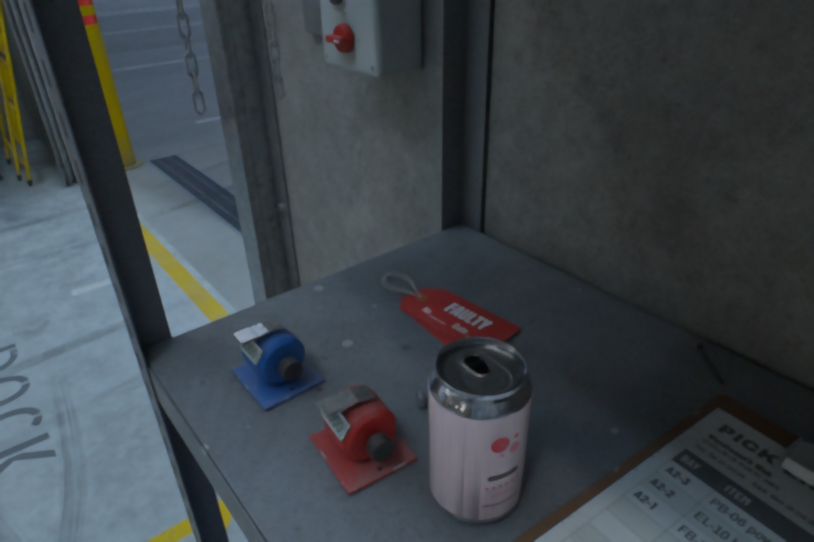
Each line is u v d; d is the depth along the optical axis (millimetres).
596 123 596
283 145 1177
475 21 668
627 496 414
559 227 681
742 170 500
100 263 2721
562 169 649
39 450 1745
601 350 561
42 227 3068
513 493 396
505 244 763
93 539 1486
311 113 1046
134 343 553
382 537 395
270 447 465
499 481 379
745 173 499
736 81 480
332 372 542
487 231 782
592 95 589
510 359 381
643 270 611
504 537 393
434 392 367
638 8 523
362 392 435
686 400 500
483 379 365
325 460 450
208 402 511
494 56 672
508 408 351
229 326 608
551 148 652
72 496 1600
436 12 720
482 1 651
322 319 615
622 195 601
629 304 627
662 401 500
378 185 953
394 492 426
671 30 507
